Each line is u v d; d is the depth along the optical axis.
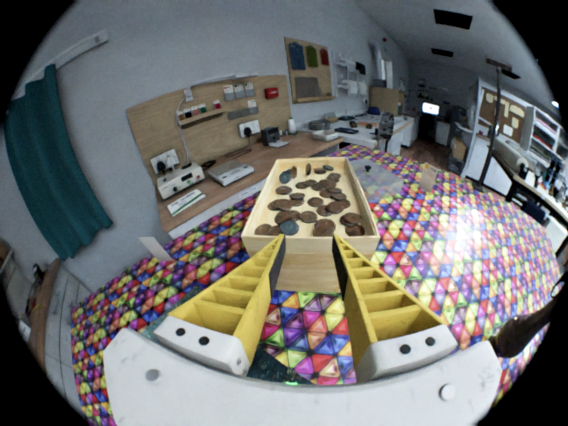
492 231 0.250
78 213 0.443
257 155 0.901
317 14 0.933
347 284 0.089
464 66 1.760
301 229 0.238
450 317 0.160
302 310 0.253
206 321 0.069
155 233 0.899
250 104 0.985
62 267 0.380
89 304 0.221
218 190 0.630
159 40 0.455
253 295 0.076
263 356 0.191
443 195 0.430
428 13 0.656
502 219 0.259
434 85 3.034
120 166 0.626
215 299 0.081
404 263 0.284
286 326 0.233
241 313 0.063
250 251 0.226
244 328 0.055
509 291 0.107
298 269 0.236
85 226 0.480
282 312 0.255
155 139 0.693
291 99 1.228
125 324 0.211
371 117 1.644
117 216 0.685
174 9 0.378
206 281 0.318
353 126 1.257
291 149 0.911
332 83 1.459
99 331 0.170
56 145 0.266
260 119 1.086
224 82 0.808
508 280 0.126
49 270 0.262
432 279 0.235
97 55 0.252
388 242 0.337
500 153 0.641
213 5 0.493
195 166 0.707
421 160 2.673
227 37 0.686
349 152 0.802
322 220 0.235
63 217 0.377
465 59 1.362
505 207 0.288
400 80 2.958
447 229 0.318
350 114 1.825
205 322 0.070
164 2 0.306
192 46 0.597
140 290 0.292
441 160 2.632
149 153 0.698
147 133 0.649
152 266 0.355
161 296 0.284
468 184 0.453
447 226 0.326
